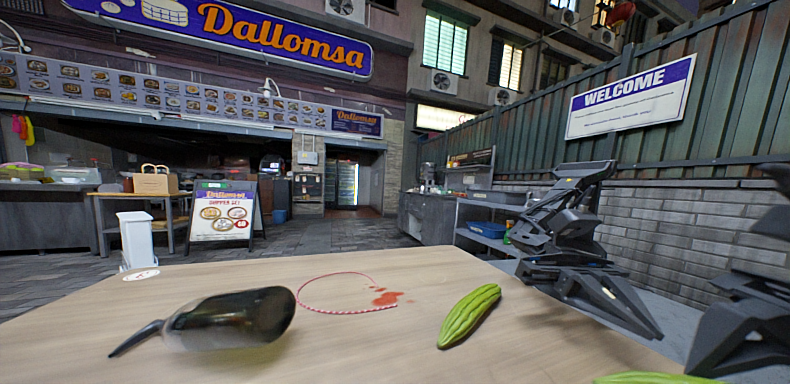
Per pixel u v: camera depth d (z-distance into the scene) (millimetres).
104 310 281
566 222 276
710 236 920
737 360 152
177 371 199
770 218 128
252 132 3672
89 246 1892
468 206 2045
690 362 159
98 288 334
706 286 928
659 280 1061
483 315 307
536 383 202
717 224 904
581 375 213
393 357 226
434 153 3669
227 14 3190
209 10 3112
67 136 3682
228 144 6952
